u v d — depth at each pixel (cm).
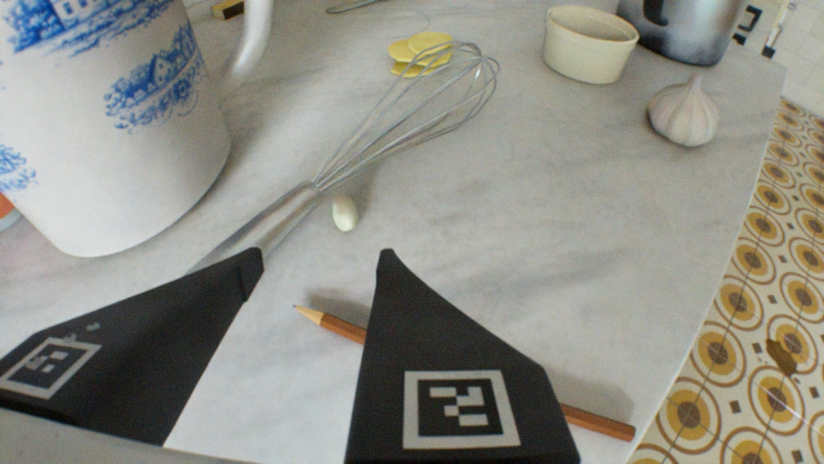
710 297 17.1
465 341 8.1
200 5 43.6
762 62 35.4
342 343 16.8
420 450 5.3
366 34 36.4
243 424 14.5
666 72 31.9
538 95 28.5
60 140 13.6
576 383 15.1
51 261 20.0
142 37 14.5
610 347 16.0
